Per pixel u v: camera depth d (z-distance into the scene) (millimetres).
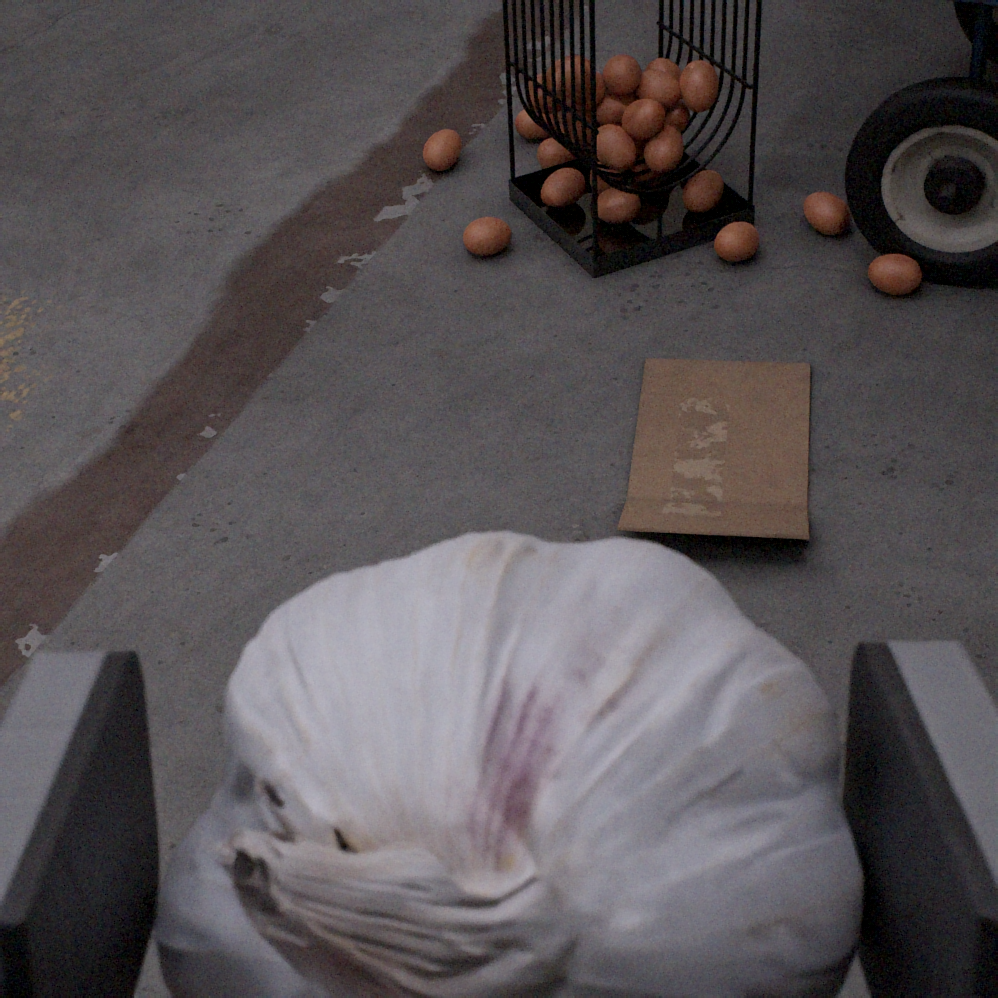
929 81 1954
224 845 112
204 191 2350
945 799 112
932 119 1952
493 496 1850
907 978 119
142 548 1828
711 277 2119
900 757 120
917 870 116
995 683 1609
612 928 115
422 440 1927
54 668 131
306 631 129
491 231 2157
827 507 1801
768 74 2478
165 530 1847
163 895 136
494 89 2501
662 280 2122
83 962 117
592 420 1932
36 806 114
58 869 111
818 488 1824
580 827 117
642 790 118
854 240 2156
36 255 2261
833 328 2026
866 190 2032
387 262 2192
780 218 2204
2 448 1969
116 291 2187
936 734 119
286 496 1874
